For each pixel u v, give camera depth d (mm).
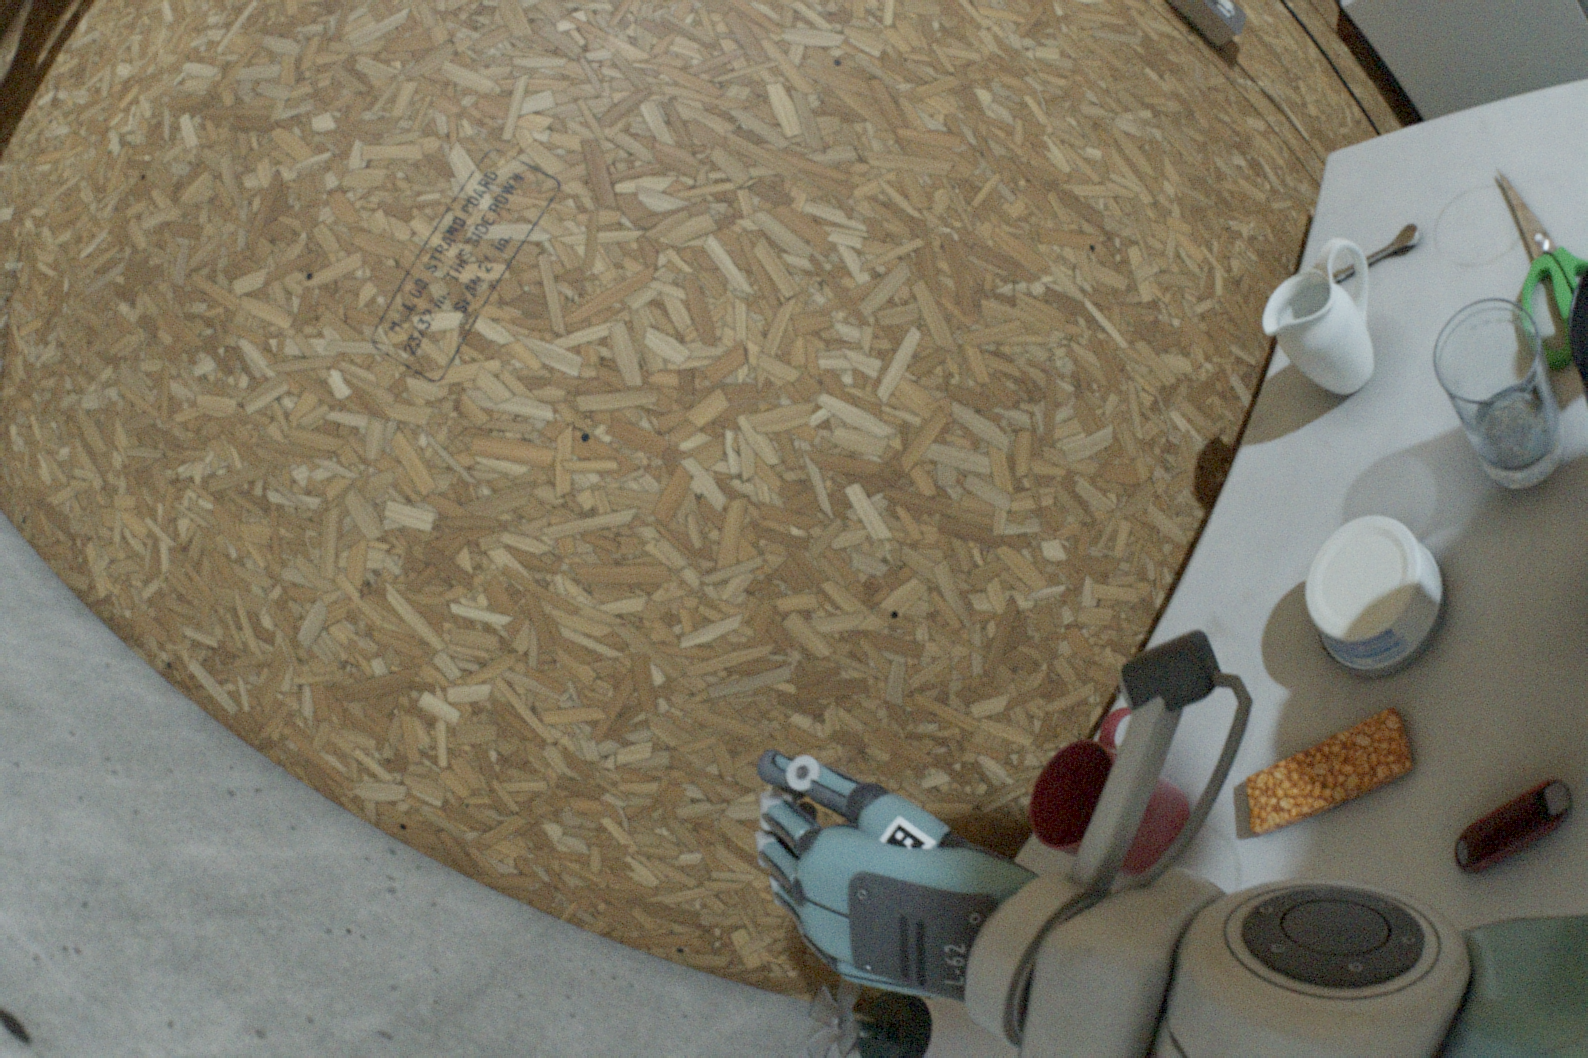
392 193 435
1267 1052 57
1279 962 68
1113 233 561
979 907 133
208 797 375
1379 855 248
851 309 524
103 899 215
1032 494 578
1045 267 552
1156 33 543
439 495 480
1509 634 223
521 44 435
